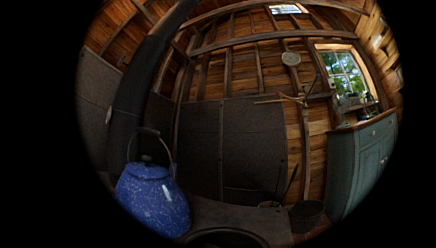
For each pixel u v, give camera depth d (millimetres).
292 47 1368
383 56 448
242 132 940
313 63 1183
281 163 738
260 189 679
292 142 928
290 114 1046
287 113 1060
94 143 206
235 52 1611
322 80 1016
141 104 300
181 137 1089
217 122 1048
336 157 501
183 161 961
